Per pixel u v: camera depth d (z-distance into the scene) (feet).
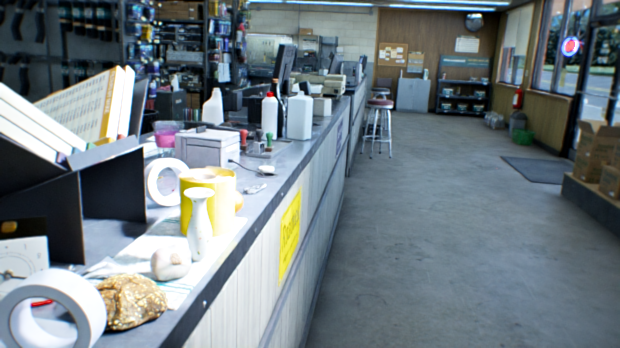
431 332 7.788
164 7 21.975
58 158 2.421
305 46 40.586
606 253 11.483
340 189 13.199
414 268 10.146
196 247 2.601
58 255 2.550
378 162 20.162
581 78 22.040
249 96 8.491
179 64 22.432
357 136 23.467
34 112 2.393
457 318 8.251
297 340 6.426
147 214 3.392
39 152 2.338
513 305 8.787
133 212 3.207
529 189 17.061
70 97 3.318
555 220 13.769
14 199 2.509
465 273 10.026
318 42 40.361
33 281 1.649
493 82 38.061
